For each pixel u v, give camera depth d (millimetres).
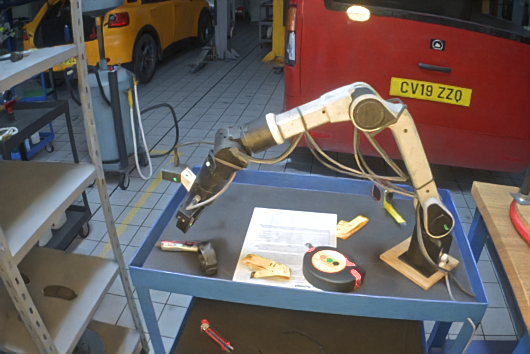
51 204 986
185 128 3783
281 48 6108
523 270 790
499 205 1018
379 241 954
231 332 1167
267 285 764
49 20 4687
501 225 937
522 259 822
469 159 2511
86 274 1317
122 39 4376
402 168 3169
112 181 2926
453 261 875
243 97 4585
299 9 2211
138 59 4789
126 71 2573
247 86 4975
